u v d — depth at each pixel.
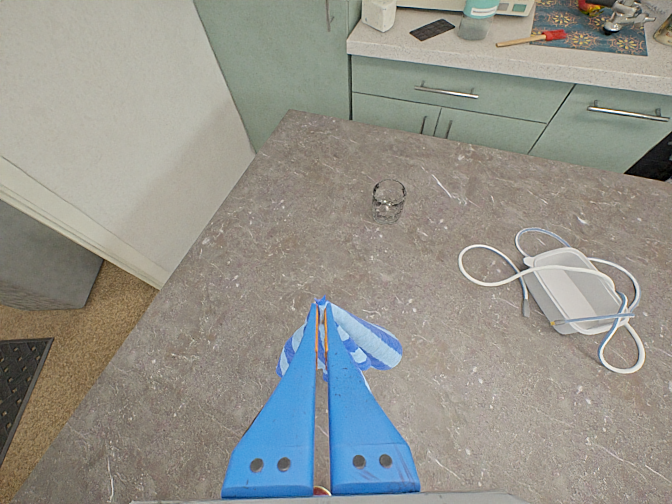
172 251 1.293
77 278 1.509
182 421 0.602
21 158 0.730
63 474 0.575
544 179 0.813
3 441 1.265
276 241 0.793
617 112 0.780
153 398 0.628
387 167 0.886
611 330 0.548
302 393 0.121
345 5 0.846
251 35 1.037
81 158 0.853
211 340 0.678
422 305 0.673
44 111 0.744
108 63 0.844
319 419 0.582
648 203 0.748
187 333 0.691
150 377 0.650
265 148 0.974
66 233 0.917
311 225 0.808
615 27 0.756
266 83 1.190
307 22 0.927
